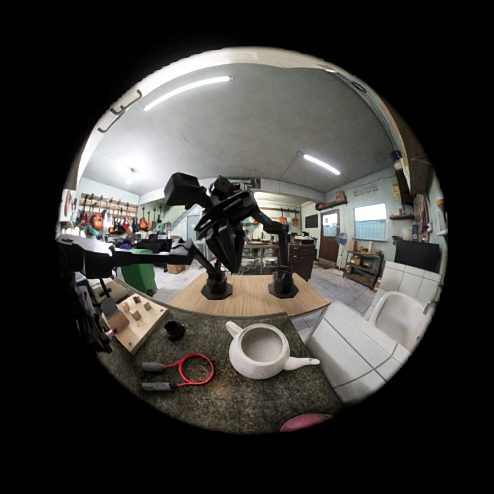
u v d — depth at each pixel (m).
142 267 0.740
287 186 2.435
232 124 0.665
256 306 0.387
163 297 0.913
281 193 2.516
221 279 0.489
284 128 0.699
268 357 0.097
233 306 0.379
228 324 0.149
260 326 0.144
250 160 1.598
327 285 1.443
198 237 0.176
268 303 0.407
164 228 3.450
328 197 2.457
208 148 1.108
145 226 2.330
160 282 1.267
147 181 1.346
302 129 0.629
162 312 0.155
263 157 1.483
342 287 1.219
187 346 0.095
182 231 3.083
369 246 1.080
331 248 2.510
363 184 1.025
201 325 0.177
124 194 1.038
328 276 1.823
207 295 0.428
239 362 0.065
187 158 1.218
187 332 0.137
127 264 0.064
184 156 1.130
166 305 0.204
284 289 0.475
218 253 0.144
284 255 0.478
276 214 4.290
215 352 0.103
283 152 1.262
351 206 1.603
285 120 0.545
